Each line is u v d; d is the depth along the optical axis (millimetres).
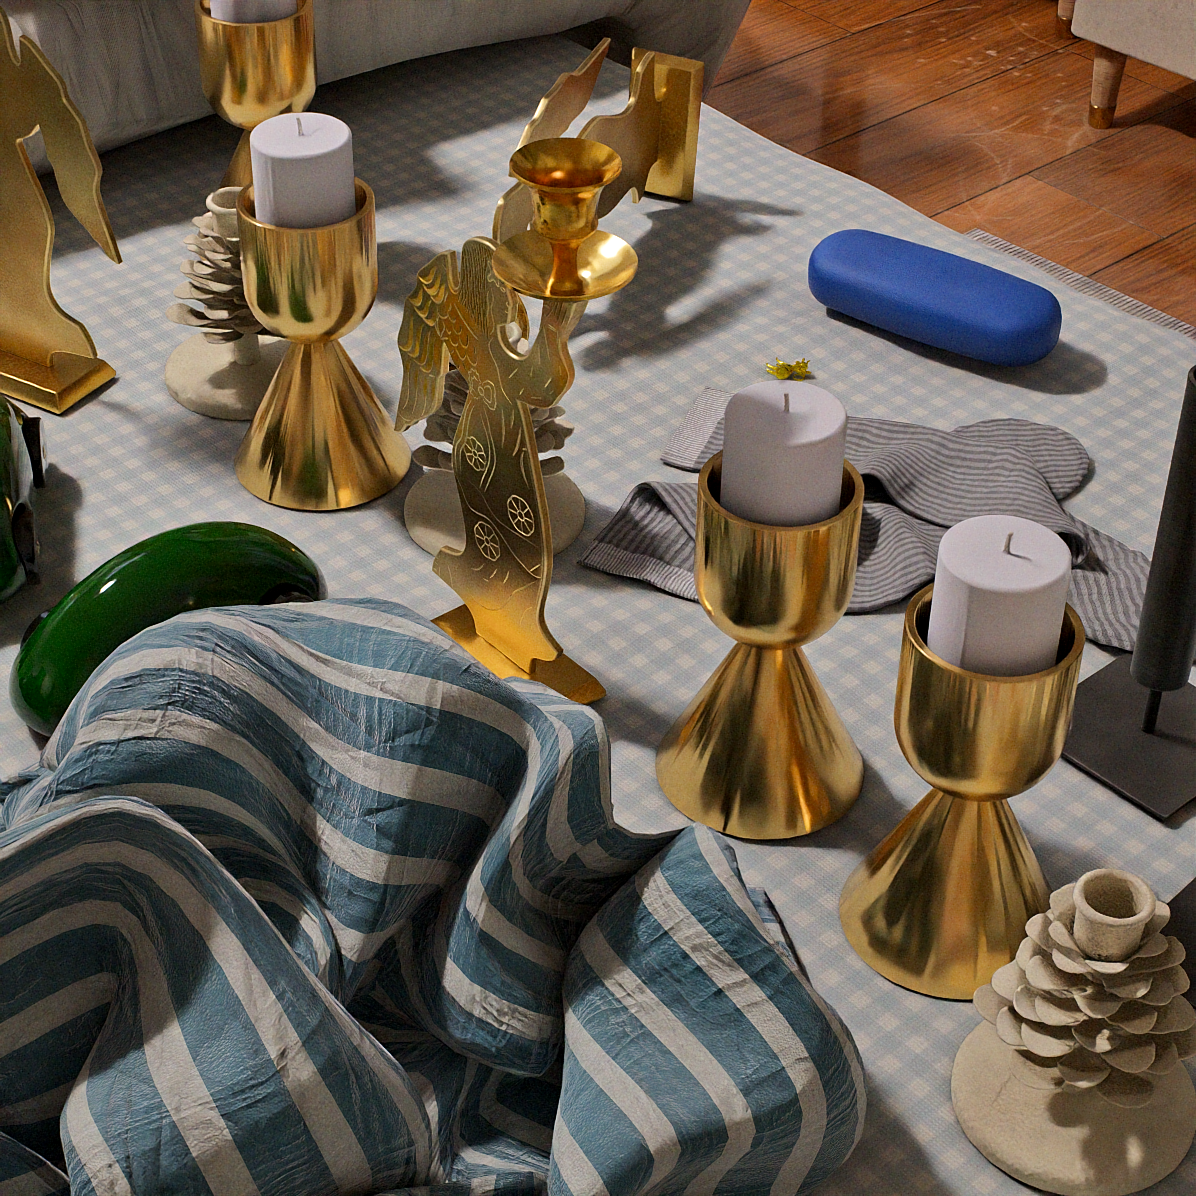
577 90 1366
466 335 1038
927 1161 901
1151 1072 870
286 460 1236
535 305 1416
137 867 817
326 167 1147
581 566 1205
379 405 1259
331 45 1565
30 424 1230
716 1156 830
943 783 920
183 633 914
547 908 920
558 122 1355
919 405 1333
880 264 1376
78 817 798
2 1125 807
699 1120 822
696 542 992
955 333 1349
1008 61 2964
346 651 920
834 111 2842
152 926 827
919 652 896
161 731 869
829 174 1563
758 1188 869
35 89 1214
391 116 1620
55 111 1214
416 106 1633
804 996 853
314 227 1163
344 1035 794
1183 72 2656
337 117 1618
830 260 1386
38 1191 784
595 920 898
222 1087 768
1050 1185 886
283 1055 775
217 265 1302
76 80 1459
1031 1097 912
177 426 1304
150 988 820
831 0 3110
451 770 895
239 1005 789
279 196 1153
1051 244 2583
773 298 1426
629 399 1332
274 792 908
